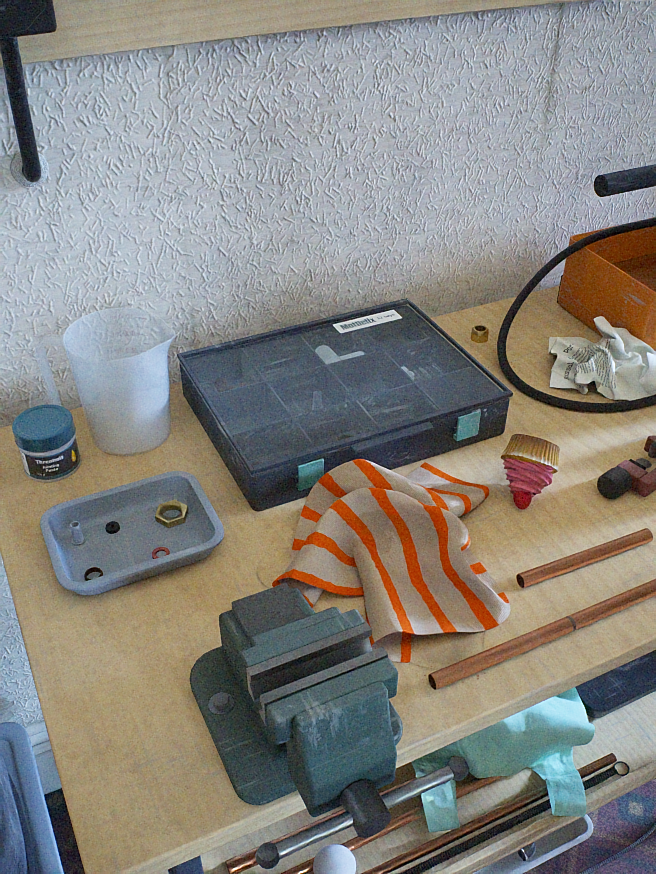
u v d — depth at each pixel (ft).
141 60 3.088
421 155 3.834
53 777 5.064
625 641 2.717
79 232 3.351
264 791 2.273
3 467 3.366
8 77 2.799
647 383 3.677
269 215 3.674
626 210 4.587
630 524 3.131
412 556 2.920
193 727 2.473
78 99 3.069
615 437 3.529
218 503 3.211
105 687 2.577
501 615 2.770
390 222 3.967
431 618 2.739
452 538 2.813
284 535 3.082
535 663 2.651
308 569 2.809
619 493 3.176
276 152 3.523
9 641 4.403
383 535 2.987
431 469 3.362
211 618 2.786
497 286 4.489
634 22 3.922
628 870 4.794
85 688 2.573
